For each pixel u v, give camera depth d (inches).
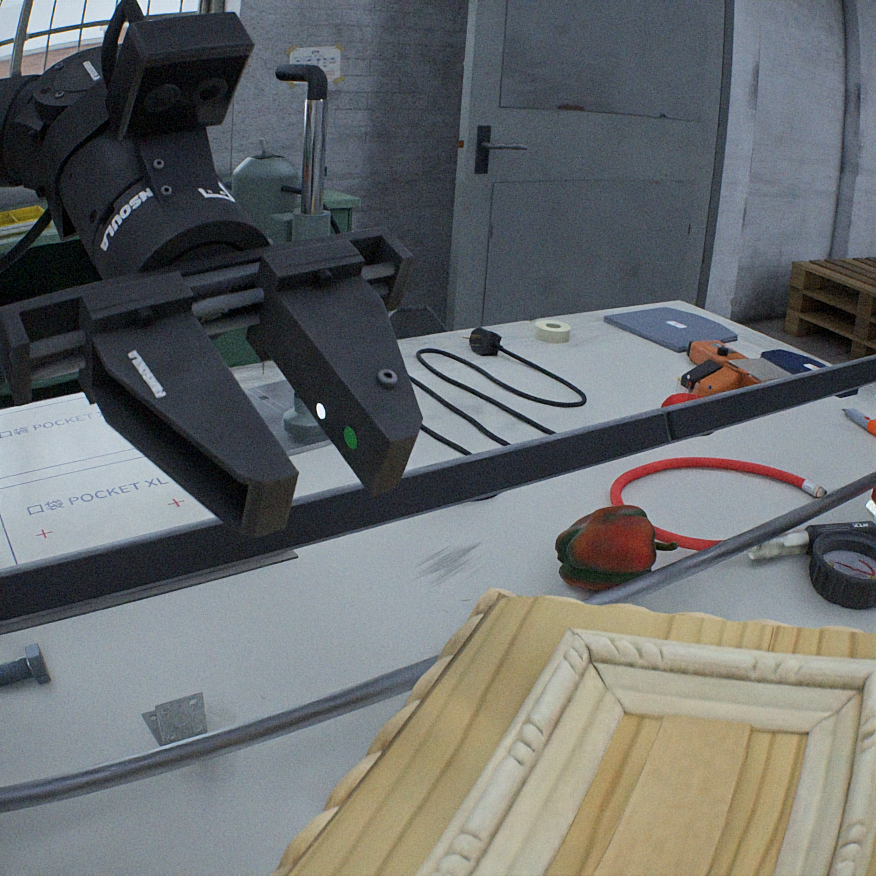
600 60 105.76
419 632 29.61
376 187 123.66
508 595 16.13
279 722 22.33
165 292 10.55
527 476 25.26
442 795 11.54
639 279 126.36
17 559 29.48
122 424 10.45
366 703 23.71
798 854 9.20
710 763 10.50
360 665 27.84
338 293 11.86
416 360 52.67
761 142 166.94
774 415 49.10
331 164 118.16
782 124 168.77
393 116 120.21
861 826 8.93
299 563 32.81
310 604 30.57
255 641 28.46
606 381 51.75
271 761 23.63
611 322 61.69
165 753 20.69
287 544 21.38
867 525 35.03
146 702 25.19
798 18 159.45
